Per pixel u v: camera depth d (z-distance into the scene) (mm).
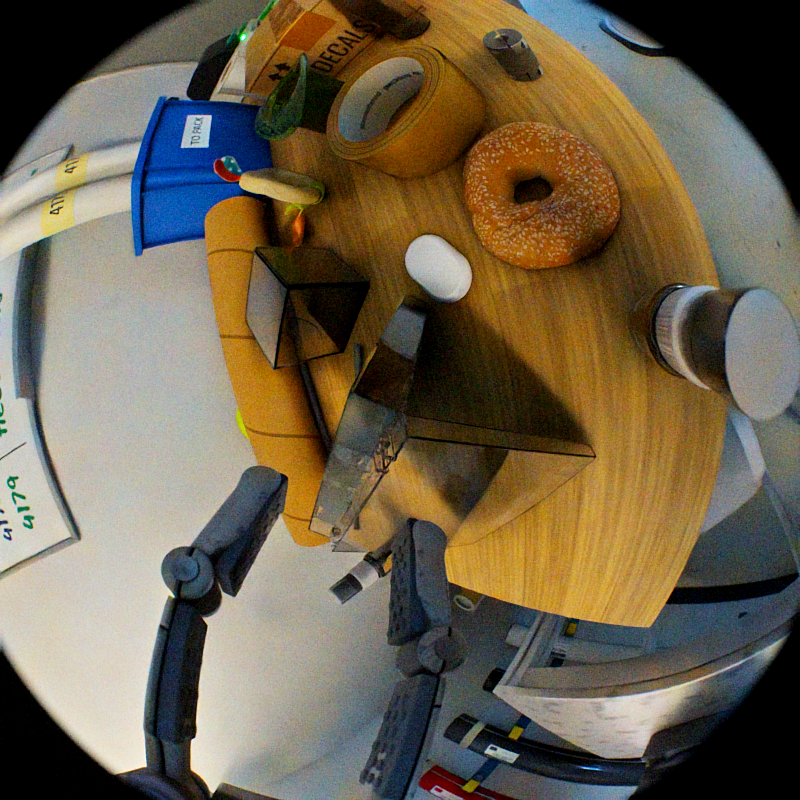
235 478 431
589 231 75
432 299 171
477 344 161
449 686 697
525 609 976
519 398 152
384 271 190
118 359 278
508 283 132
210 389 406
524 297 129
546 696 154
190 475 371
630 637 522
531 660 240
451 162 117
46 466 155
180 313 358
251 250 237
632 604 112
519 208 93
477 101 76
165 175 142
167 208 194
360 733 511
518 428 159
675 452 87
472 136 97
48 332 159
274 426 267
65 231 130
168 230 237
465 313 159
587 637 660
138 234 195
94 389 246
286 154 216
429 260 151
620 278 88
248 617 400
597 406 118
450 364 180
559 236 84
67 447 200
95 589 184
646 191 55
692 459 79
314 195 182
